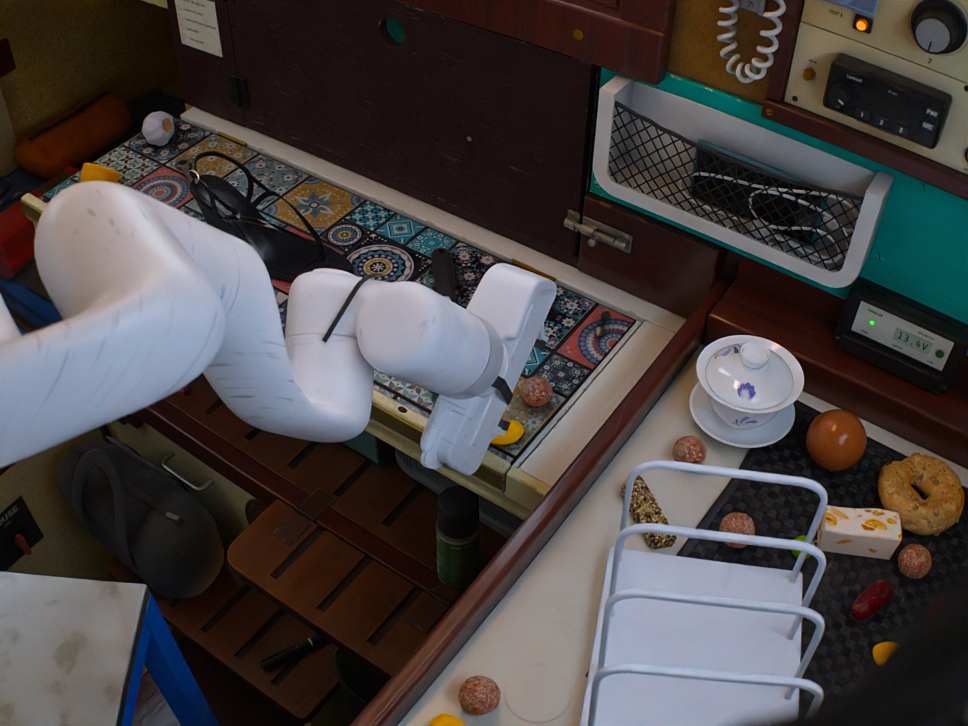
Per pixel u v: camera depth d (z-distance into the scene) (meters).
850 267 0.915
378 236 1.237
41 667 0.866
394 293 0.754
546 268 1.198
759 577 0.824
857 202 0.915
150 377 0.526
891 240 0.920
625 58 0.960
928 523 0.857
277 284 1.169
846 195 0.872
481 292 0.894
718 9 0.890
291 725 1.626
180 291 0.522
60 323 0.482
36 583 0.934
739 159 0.949
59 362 0.477
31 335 0.472
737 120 0.943
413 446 1.057
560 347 1.103
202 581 1.440
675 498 0.912
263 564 1.230
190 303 0.527
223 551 1.491
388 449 1.333
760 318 1.024
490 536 1.272
